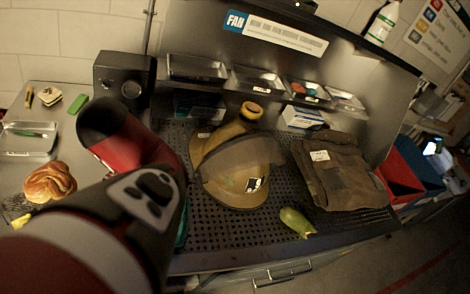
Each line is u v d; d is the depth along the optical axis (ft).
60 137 2.282
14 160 1.878
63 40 2.519
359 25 3.255
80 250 0.258
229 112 3.620
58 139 2.255
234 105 3.801
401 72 3.309
